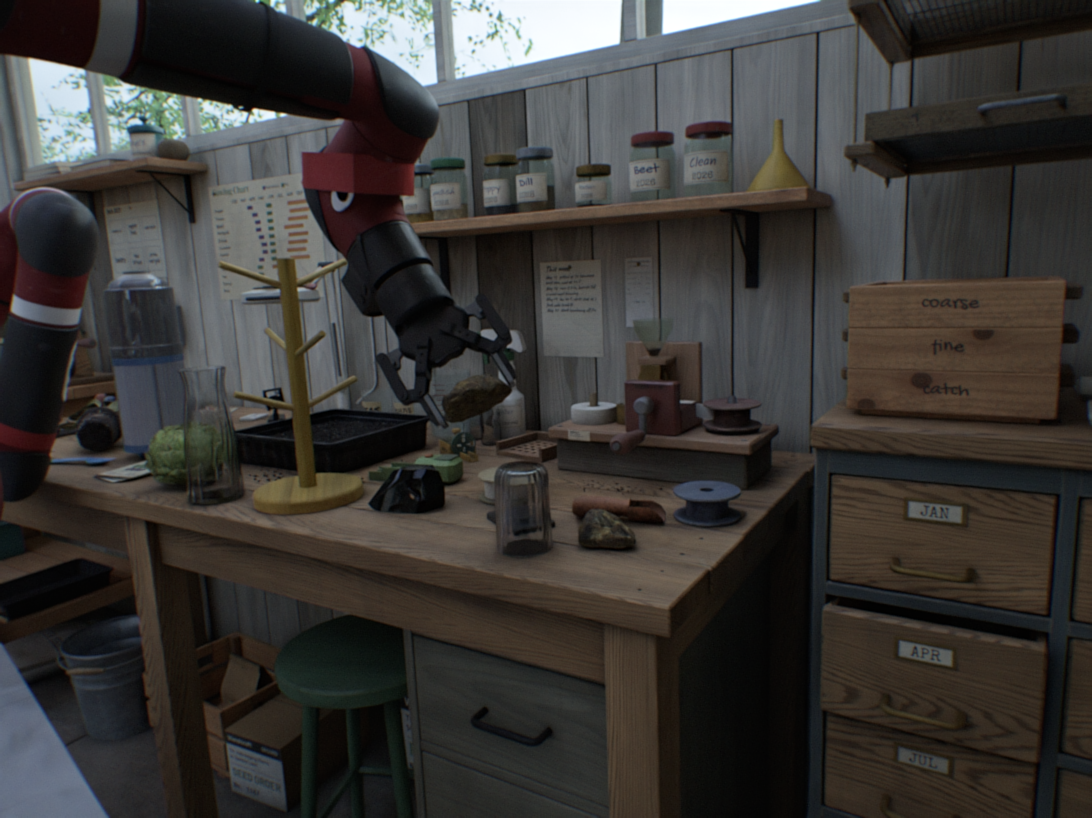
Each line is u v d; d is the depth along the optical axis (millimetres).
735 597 1145
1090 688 788
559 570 841
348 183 807
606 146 1437
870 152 873
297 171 1871
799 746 1374
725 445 1104
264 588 1133
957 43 1050
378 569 940
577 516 1027
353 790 1519
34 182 2188
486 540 947
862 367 894
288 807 1629
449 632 950
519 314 1603
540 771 990
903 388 874
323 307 1904
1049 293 786
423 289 814
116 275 2349
